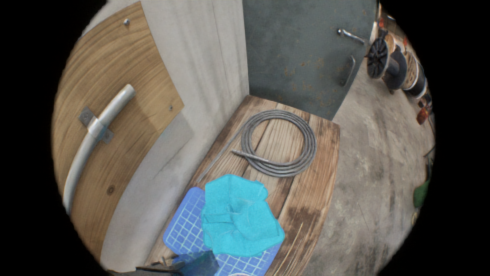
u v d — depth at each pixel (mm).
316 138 427
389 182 934
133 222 199
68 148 61
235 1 250
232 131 471
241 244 273
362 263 529
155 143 233
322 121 465
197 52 244
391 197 827
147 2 92
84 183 87
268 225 291
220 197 350
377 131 1343
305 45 450
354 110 1582
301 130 442
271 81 660
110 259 105
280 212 318
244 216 274
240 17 308
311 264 708
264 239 275
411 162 939
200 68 275
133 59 121
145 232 237
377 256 487
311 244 252
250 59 575
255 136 452
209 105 364
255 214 314
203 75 294
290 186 357
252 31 453
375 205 856
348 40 353
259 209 320
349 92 1811
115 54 93
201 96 318
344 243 746
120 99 116
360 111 1565
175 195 339
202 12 194
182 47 204
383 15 5320
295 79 613
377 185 967
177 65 215
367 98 1724
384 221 709
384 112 1525
